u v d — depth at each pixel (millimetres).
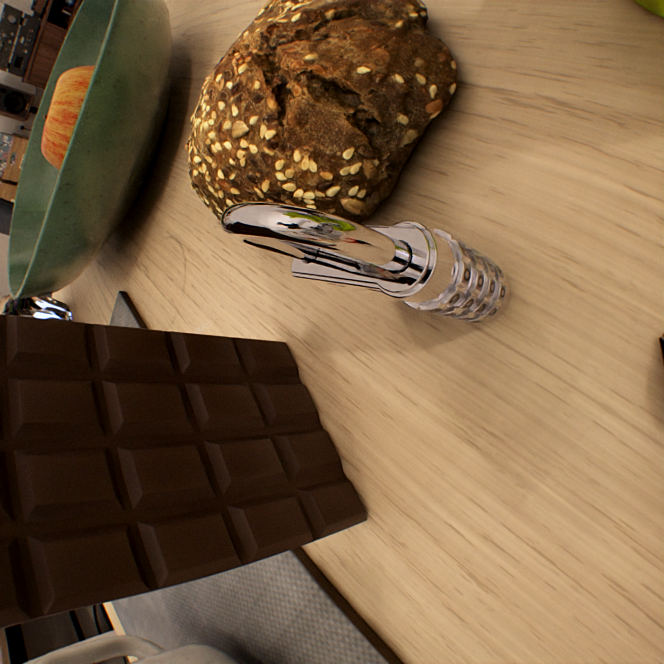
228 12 225
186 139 233
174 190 234
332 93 114
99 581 66
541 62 100
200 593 180
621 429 84
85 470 79
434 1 125
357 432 135
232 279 185
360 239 65
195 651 141
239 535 97
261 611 150
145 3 179
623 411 84
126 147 194
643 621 72
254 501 106
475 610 101
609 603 78
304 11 115
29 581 59
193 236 212
